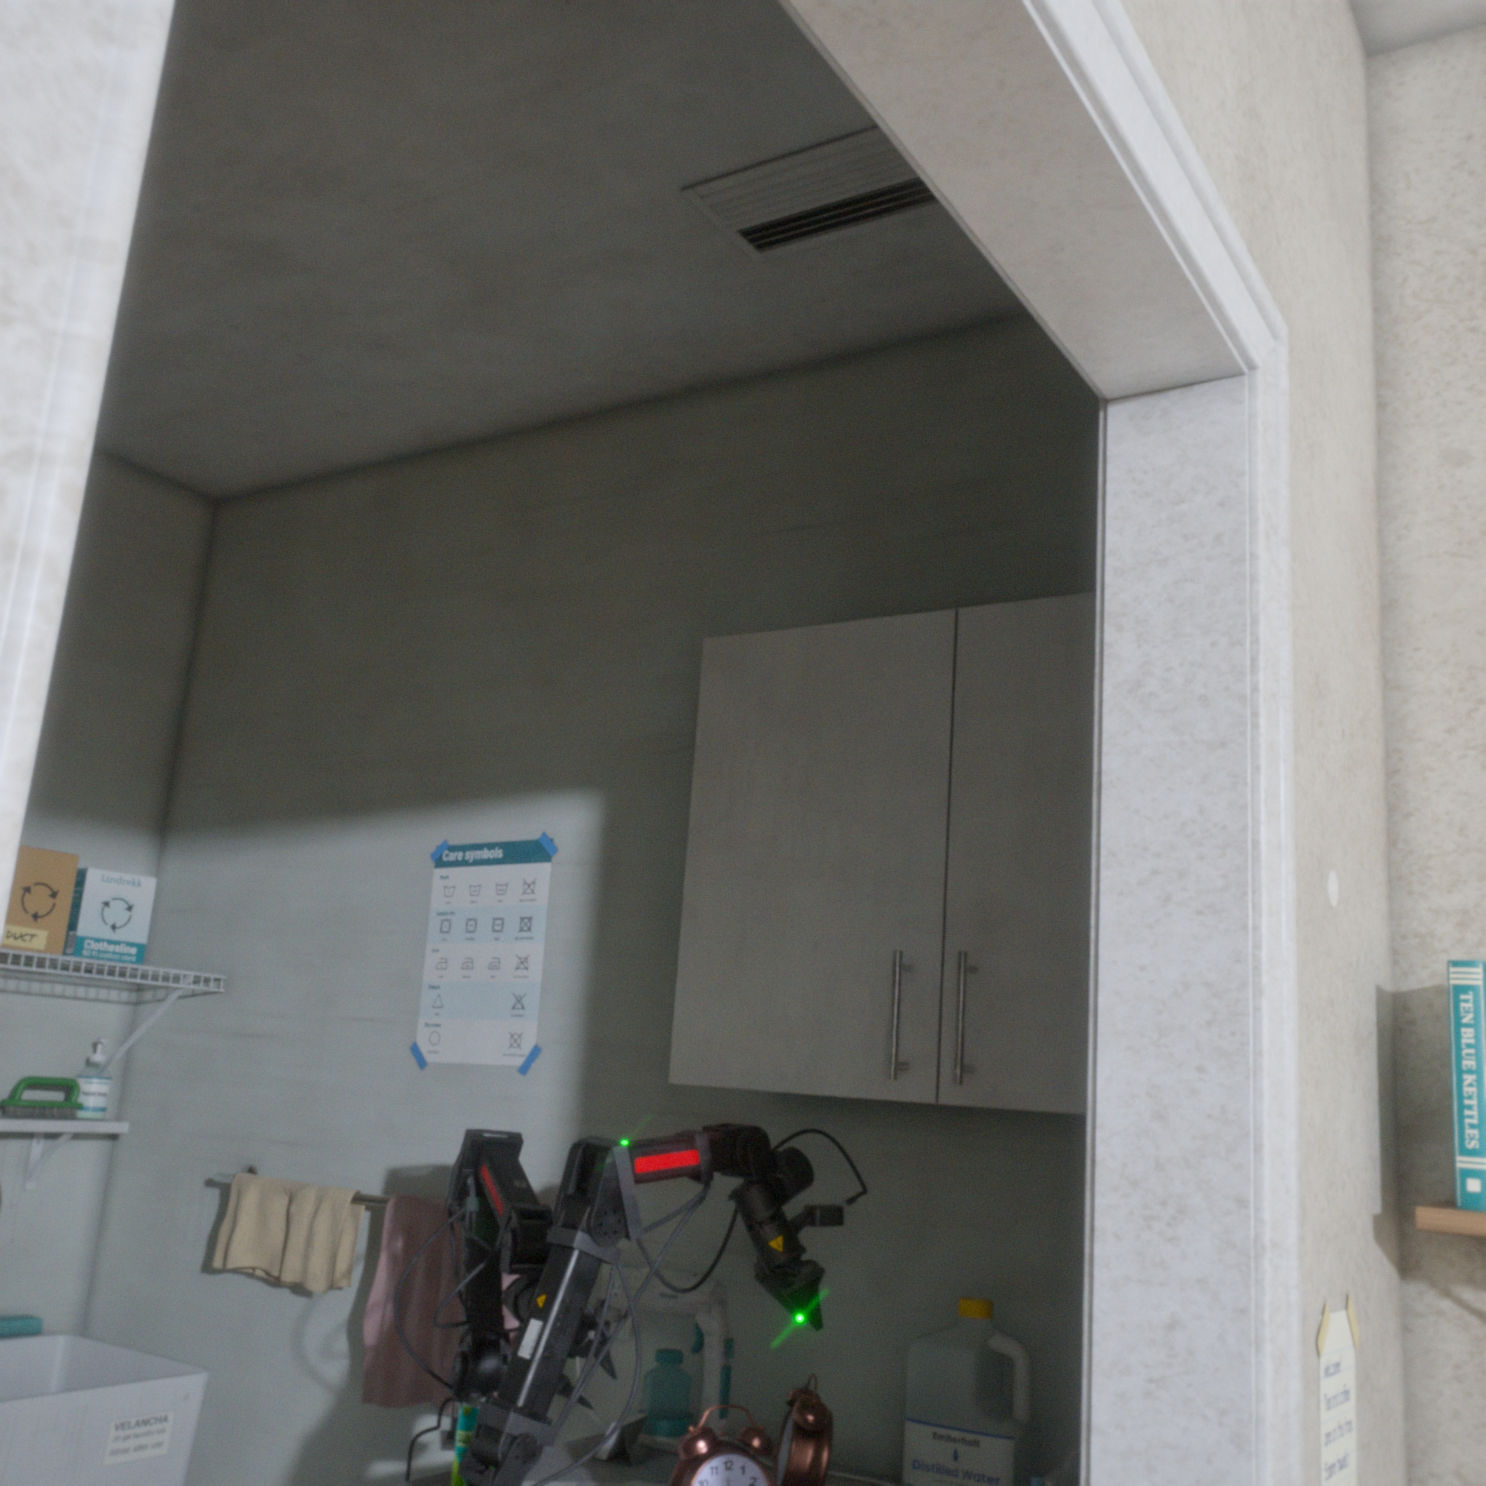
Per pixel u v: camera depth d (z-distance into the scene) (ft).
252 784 10.788
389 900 9.767
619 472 9.541
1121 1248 3.561
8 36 0.944
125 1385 8.540
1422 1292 4.924
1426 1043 5.088
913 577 8.169
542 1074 8.757
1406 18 5.800
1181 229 3.330
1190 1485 3.360
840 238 7.529
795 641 7.251
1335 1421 3.987
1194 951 3.630
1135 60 3.038
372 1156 9.329
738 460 9.031
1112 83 2.973
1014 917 6.313
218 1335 9.693
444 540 10.284
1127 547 3.970
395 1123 9.289
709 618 8.871
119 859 10.905
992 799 6.493
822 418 8.760
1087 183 3.154
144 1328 10.083
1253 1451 3.310
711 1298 7.361
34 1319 9.767
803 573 8.576
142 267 8.345
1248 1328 3.371
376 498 10.778
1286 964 3.677
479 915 9.301
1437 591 5.409
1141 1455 3.431
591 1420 8.037
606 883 8.828
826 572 8.490
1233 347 3.796
